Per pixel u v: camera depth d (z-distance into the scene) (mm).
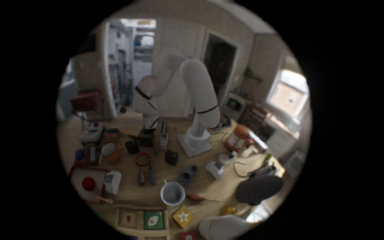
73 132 1108
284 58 1051
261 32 1252
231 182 367
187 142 524
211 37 2865
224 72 3380
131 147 397
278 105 1484
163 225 195
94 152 330
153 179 329
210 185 353
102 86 1294
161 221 201
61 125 1097
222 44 3122
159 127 652
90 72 1052
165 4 811
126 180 309
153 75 308
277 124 1141
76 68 865
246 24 1241
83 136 346
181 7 905
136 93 310
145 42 1854
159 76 302
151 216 209
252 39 1551
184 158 465
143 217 200
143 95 297
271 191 186
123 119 1780
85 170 266
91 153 317
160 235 158
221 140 605
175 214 233
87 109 1038
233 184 358
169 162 403
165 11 902
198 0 842
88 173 263
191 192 320
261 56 1565
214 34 1365
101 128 453
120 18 758
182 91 1794
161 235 158
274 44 1129
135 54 1949
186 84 246
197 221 221
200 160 467
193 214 244
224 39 1477
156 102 397
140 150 458
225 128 775
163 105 1907
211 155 505
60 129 1007
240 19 1149
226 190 333
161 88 332
